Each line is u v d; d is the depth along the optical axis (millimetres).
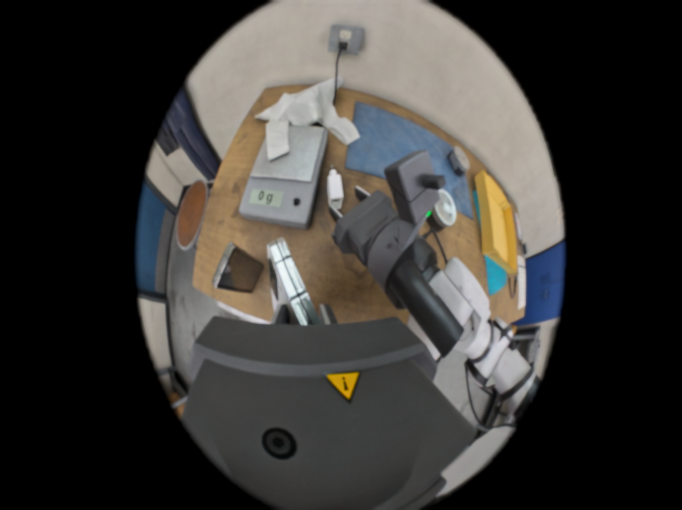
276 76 407
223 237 333
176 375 591
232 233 340
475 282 145
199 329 935
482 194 477
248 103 496
